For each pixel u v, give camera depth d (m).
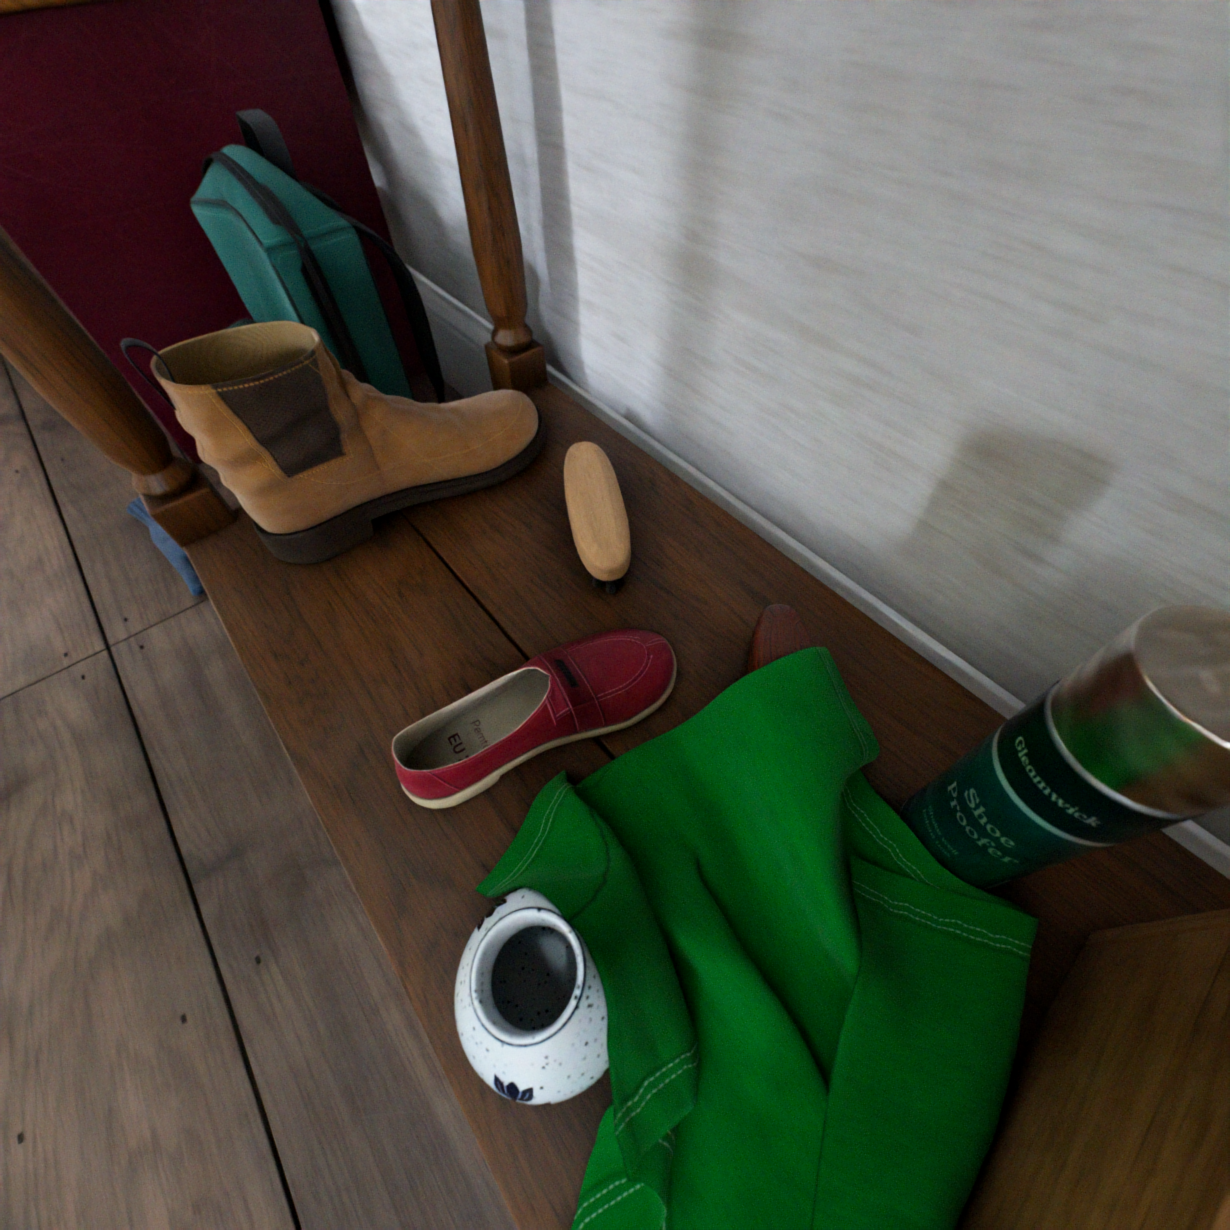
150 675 0.597
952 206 0.283
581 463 0.478
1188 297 0.238
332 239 0.508
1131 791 0.195
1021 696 0.405
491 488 0.525
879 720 0.383
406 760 0.352
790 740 0.325
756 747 0.330
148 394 0.716
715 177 0.375
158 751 0.547
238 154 0.498
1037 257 0.268
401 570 0.466
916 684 0.399
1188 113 0.214
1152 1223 0.170
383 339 0.579
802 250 0.355
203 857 0.489
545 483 0.528
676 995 0.268
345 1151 0.379
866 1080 0.258
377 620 0.436
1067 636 0.355
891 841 0.325
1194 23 0.203
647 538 0.485
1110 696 0.190
